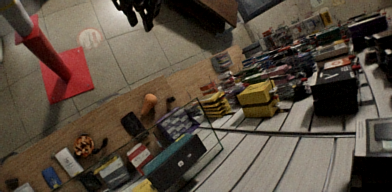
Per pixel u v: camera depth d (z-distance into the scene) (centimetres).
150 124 72.8
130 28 161.3
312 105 43.2
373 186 7.7
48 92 106.4
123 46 154.4
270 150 37.0
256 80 92.6
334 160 21.5
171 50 186.9
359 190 9.1
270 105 51.5
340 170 18.6
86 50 132.2
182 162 32.9
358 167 9.8
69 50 121.3
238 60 194.1
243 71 110.0
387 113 17.8
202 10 207.0
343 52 38.9
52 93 108.6
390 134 7.4
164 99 79.0
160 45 179.7
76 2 128.0
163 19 187.3
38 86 102.0
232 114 74.7
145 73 164.3
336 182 17.3
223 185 34.0
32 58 99.8
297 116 43.4
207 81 158.9
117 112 65.2
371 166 8.3
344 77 27.3
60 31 117.7
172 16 195.8
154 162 33.1
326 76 33.6
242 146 45.9
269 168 31.3
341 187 15.8
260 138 44.6
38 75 102.8
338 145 23.6
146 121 72.0
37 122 97.5
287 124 43.0
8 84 83.1
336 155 22.0
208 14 212.4
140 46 165.3
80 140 51.5
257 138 45.5
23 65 93.9
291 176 25.5
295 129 38.5
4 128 75.7
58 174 45.8
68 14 122.9
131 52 158.6
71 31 124.4
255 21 266.6
